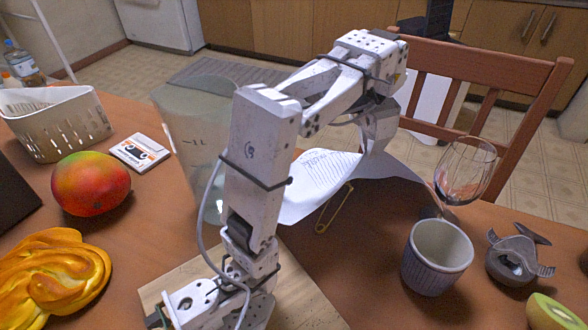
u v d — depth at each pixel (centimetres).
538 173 151.0
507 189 144.0
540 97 67.5
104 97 74.7
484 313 37.7
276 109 22.2
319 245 44.8
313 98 34.9
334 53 30.1
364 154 43.6
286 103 22.6
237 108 24.6
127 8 240.6
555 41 155.6
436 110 154.0
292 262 41.2
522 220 47.4
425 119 162.0
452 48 71.8
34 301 39.6
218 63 238.2
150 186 53.6
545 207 136.2
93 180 44.5
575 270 41.5
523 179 148.3
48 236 41.5
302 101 26.0
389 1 175.6
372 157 42.9
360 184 53.2
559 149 163.2
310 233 46.3
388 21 182.3
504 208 49.0
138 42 263.6
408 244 36.5
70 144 58.8
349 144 168.8
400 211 48.9
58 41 218.1
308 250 44.3
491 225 46.8
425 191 51.8
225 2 219.1
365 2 181.1
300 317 36.2
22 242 41.0
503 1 154.5
